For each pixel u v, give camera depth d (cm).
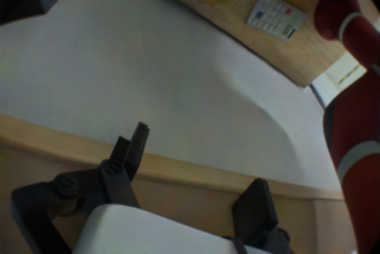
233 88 49.5
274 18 63.0
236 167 34.8
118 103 27.5
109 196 10.7
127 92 29.5
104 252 7.7
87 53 28.8
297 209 36.7
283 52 75.2
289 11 61.3
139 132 14.9
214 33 62.3
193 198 24.8
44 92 22.0
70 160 18.2
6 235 12.0
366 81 43.6
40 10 20.3
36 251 8.2
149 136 27.7
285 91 74.4
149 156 23.3
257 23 63.7
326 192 47.0
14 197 8.9
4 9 20.7
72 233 15.6
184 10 58.8
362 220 30.1
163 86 34.8
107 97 27.0
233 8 60.6
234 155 36.2
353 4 57.3
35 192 9.7
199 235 10.3
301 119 69.4
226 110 42.3
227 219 26.0
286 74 83.1
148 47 38.2
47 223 8.9
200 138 33.4
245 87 54.0
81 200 11.4
